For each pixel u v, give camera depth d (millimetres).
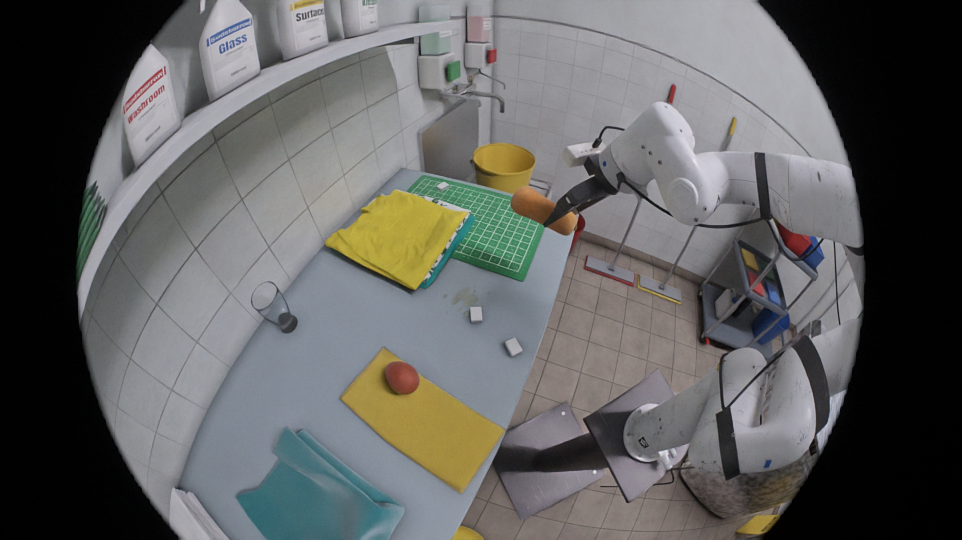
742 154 229
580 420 1293
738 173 244
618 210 1756
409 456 455
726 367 255
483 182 1258
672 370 1414
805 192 113
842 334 72
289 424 472
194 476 313
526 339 610
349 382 544
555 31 1094
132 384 212
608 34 980
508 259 743
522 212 543
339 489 364
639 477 394
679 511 850
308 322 628
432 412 512
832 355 83
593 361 1494
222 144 373
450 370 569
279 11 242
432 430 489
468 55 1063
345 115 666
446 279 708
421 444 471
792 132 643
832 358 81
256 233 542
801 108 467
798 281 1159
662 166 268
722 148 1078
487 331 623
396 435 479
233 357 538
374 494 384
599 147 409
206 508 264
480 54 1042
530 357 585
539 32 1132
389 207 839
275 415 479
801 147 639
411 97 895
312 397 516
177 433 328
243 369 535
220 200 419
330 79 557
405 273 673
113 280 179
